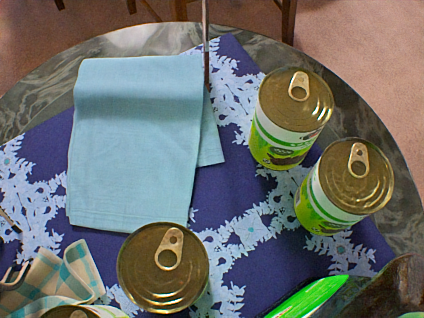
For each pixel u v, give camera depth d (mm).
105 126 435
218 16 1392
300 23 1390
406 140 1194
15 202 401
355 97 472
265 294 369
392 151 441
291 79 350
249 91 466
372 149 322
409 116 1233
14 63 1297
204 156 427
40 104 459
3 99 462
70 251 368
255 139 391
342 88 477
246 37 507
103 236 390
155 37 504
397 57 1342
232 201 409
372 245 390
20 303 341
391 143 446
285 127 329
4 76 1272
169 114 436
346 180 311
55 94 465
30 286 341
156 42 501
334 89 476
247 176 421
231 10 1407
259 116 350
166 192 406
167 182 411
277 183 418
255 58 492
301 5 1433
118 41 501
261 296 368
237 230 396
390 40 1378
